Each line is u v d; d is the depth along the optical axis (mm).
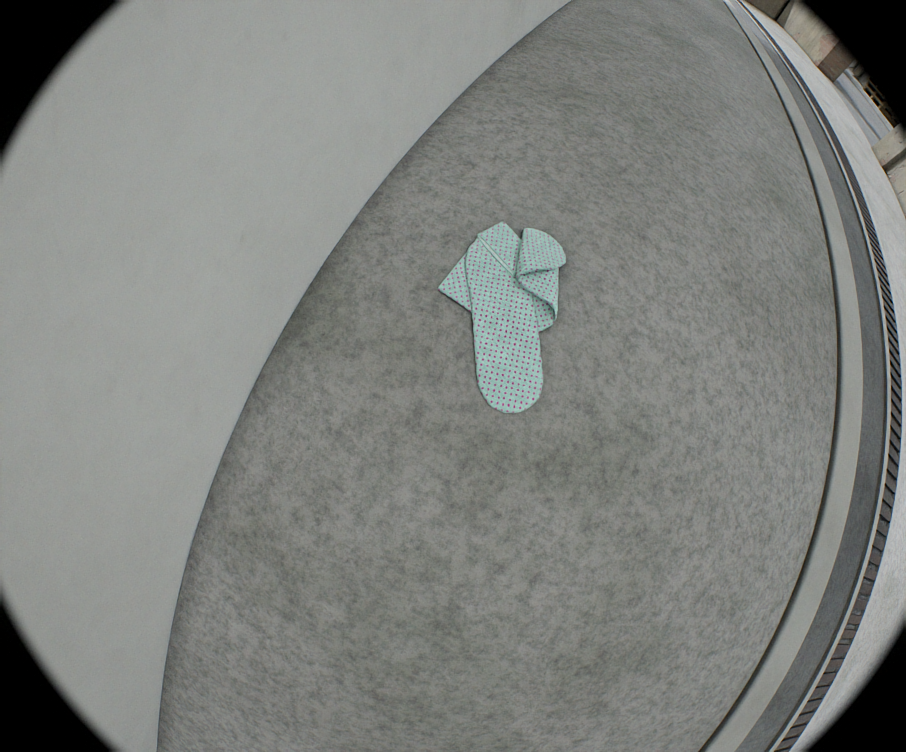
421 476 372
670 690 305
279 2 131
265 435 376
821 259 473
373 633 330
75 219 103
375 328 406
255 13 123
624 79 553
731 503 367
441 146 472
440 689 314
